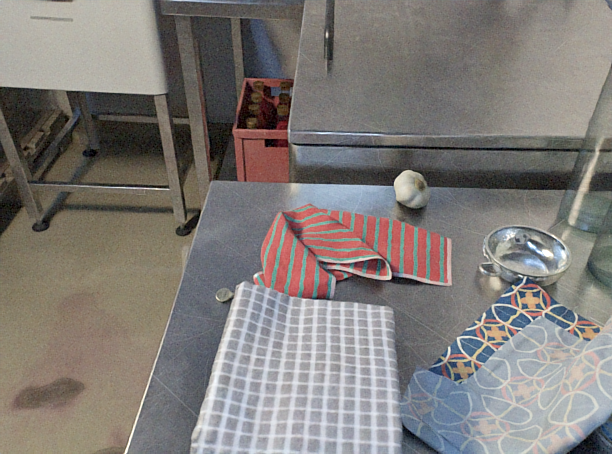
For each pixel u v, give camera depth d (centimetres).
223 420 41.3
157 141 257.4
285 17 136.7
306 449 40.2
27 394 156.2
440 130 76.8
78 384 158.4
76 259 197.2
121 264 195.4
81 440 145.9
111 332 172.4
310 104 82.3
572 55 95.9
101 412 151.8
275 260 62.4
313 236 67.1
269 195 75.7
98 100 249.0
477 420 49.0
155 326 174.2
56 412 152.0
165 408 50.7
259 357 46.0
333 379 44.5
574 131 76.6
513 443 45.4
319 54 96.3
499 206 74.4
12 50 168.8
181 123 237.8
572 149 77.5
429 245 67.1
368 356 46.9
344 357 46.6
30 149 226.7
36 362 164.1
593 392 44.4
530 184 80.2
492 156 77.8
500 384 52.8
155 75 171.2
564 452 43.9
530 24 106.9
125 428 148.2
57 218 214.4
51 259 197.1
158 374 53.4
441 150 77.5
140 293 184.9
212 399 42.3
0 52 169.3
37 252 199.8
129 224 212.2
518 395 51.6
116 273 192.0
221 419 41.3
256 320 48.8
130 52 167.2
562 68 92.0
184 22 140.6
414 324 58.5
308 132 76.6
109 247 202.1
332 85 87.3
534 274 60.4
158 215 216.7
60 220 213.5
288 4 135.1
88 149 247.7
